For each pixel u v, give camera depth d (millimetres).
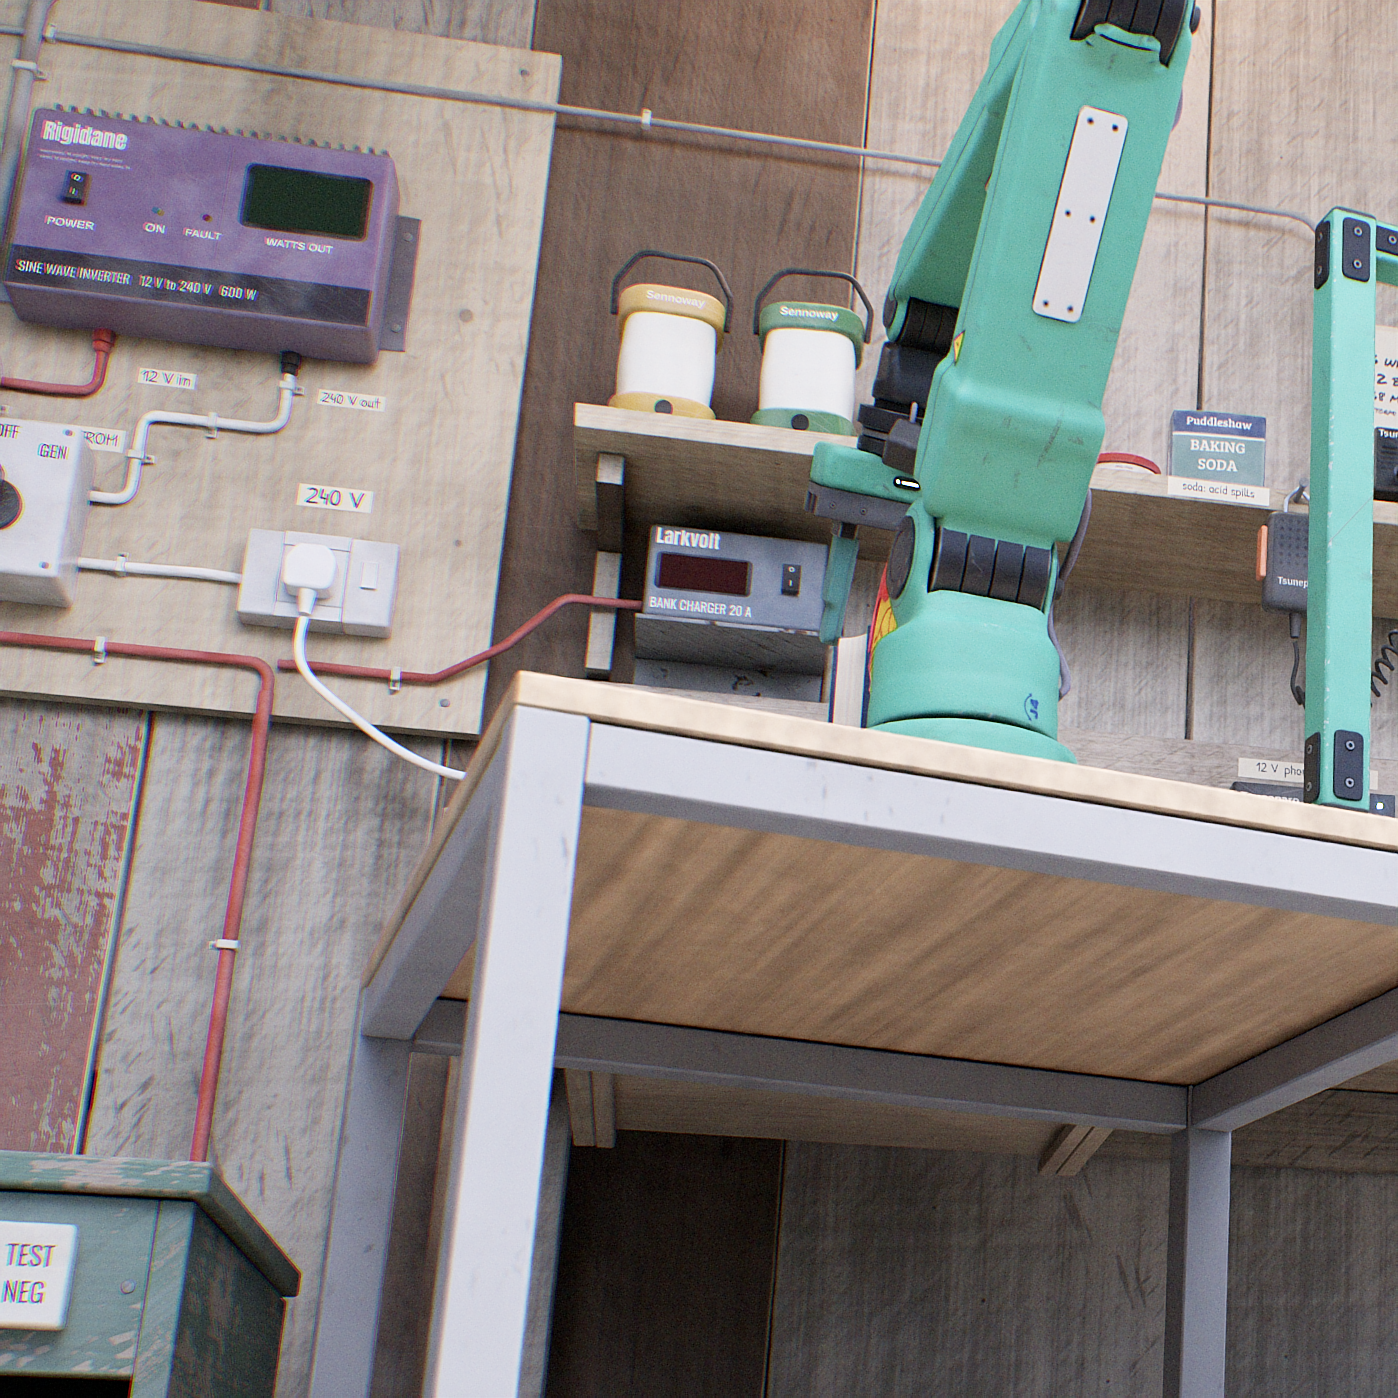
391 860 2331
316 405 2410
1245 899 1310
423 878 1410
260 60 2496
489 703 2394
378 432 2417
